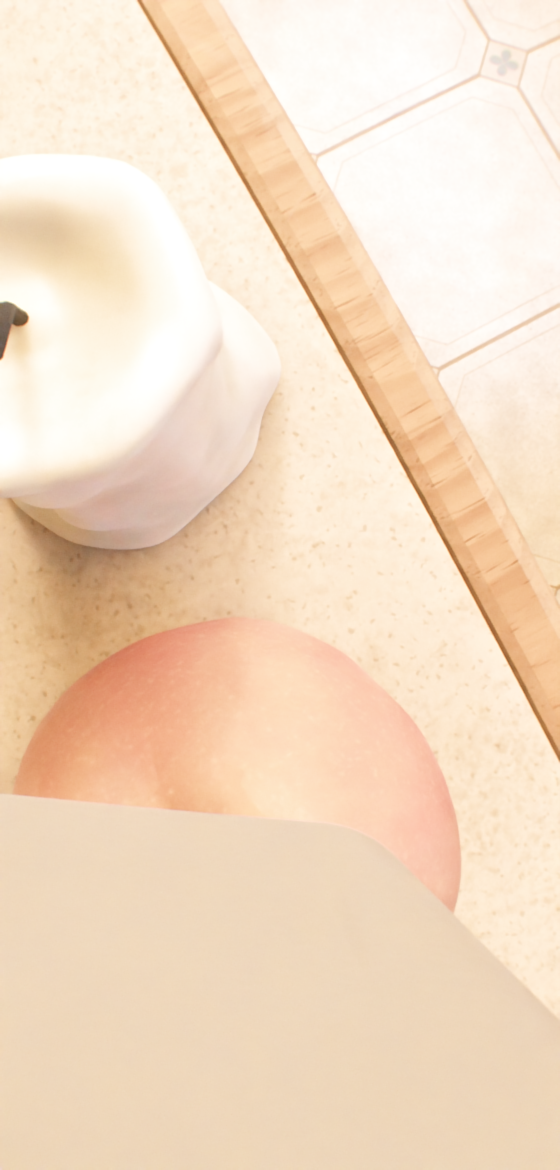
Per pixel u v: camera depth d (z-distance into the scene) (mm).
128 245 153
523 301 1165
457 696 268
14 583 267
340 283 263
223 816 54
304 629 268
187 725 202
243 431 240
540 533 1179
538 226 1160
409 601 267
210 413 208
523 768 269
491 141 1155
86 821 52
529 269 1163
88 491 171
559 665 268
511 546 266
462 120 1154
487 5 1146
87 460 152
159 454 190
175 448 198
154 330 153
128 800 200
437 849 209
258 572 267
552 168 1156
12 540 266
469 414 1172
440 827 212
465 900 271
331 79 1151
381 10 1146
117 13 259
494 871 271
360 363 264
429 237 1161
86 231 154
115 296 156
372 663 268
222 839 51
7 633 268
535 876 271
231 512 266
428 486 266
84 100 260
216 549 266
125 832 51
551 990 273
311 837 53
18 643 268
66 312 159
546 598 267
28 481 153
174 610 267
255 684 206
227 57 259
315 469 265
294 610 267
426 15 1147
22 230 155
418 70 1150
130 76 260
